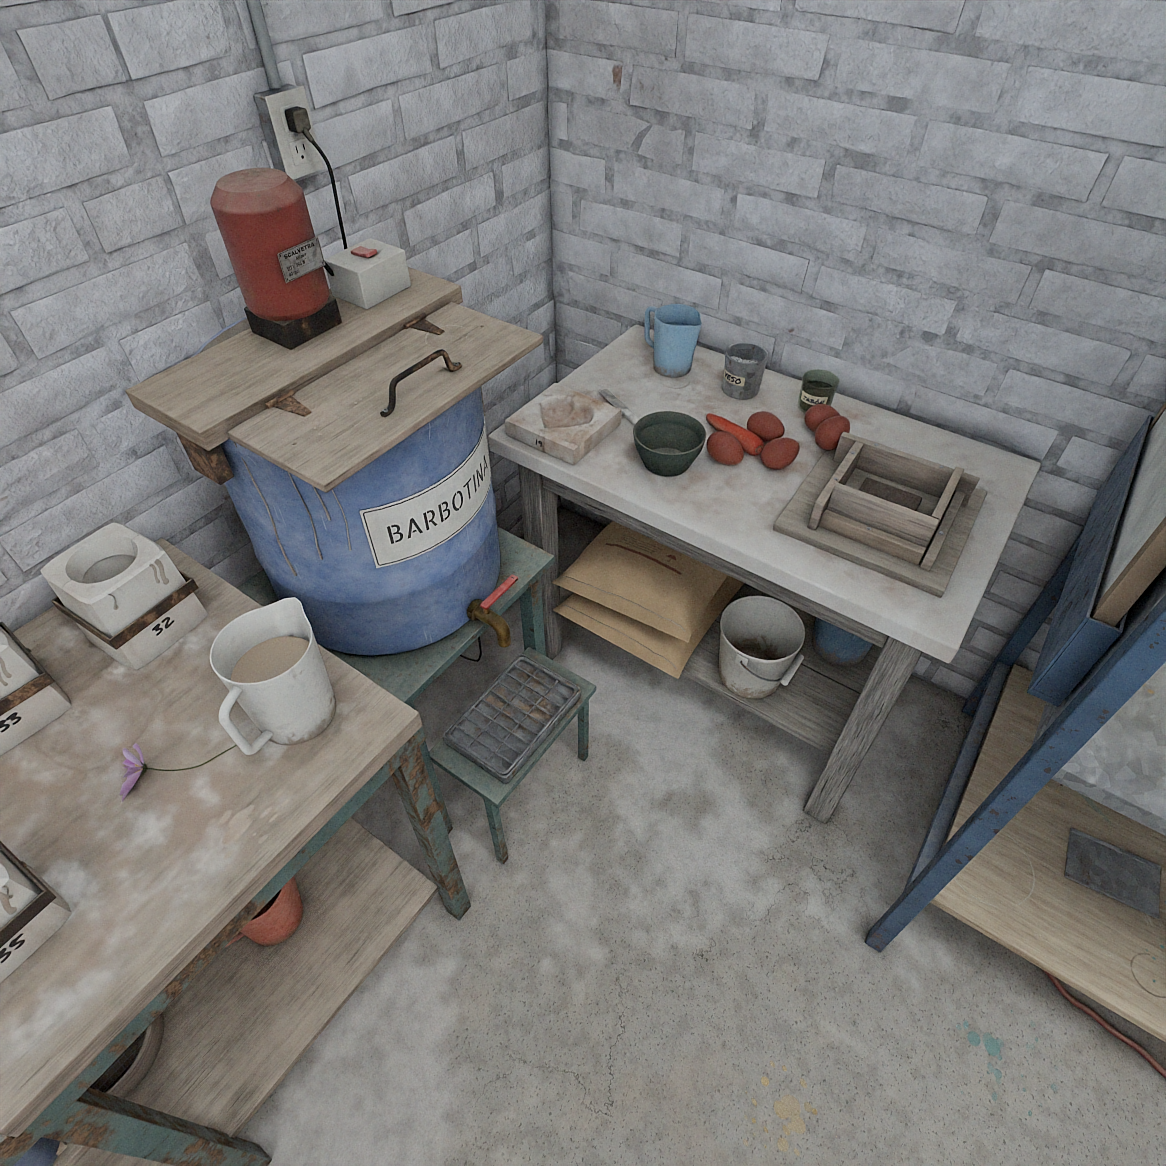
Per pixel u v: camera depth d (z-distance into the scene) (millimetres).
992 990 1499
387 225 1415
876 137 1299
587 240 1786
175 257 1117
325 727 1019
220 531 1399
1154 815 918
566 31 1506
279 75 1106
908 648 1253
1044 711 1042
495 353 1095
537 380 2067
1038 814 1494
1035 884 1399
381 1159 1314
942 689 2001
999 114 1180
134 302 1096
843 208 1404
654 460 1376
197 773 976
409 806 1208
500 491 2164
